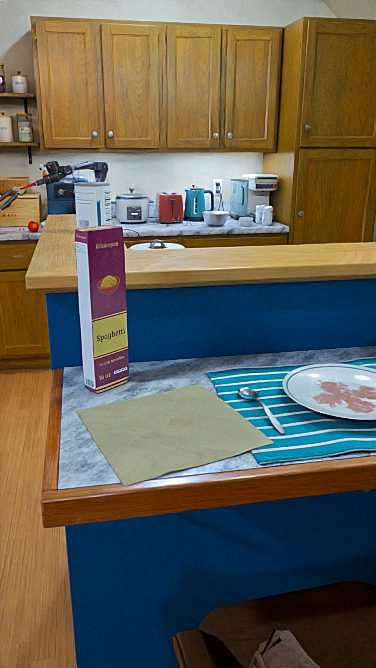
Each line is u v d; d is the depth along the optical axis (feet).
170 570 3.898
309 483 2.239
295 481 2.222
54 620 5.623
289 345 3.488
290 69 11.156
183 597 4.002
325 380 2.998
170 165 12.770
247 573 4.043
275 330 3.435
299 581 4.168
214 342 3.382
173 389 2.955
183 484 2.133
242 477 2.178
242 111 11.665
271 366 3.232
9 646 5.331
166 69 11.160
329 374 3.040
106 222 4.257
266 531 3.948
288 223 11.756
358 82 10.943
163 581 3.918
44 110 10.918
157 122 11.394
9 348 11.342
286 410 2.710
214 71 11.281
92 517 2.095
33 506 7.387
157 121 11.387
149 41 10.872
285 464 2.267
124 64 10.941
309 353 3.468
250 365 3.278
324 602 2.873
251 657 2.561
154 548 3.808
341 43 10.638
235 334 3.392
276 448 2.364
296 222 11.630
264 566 4.052
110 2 11.461
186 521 3.785
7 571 6.265
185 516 3.769
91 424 2.577
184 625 4.092
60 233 4.293
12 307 11.098
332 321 3.491
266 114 11.771
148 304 3.221
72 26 10.535
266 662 1.357
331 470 2.240
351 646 2.614
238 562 3.993
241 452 2.337
